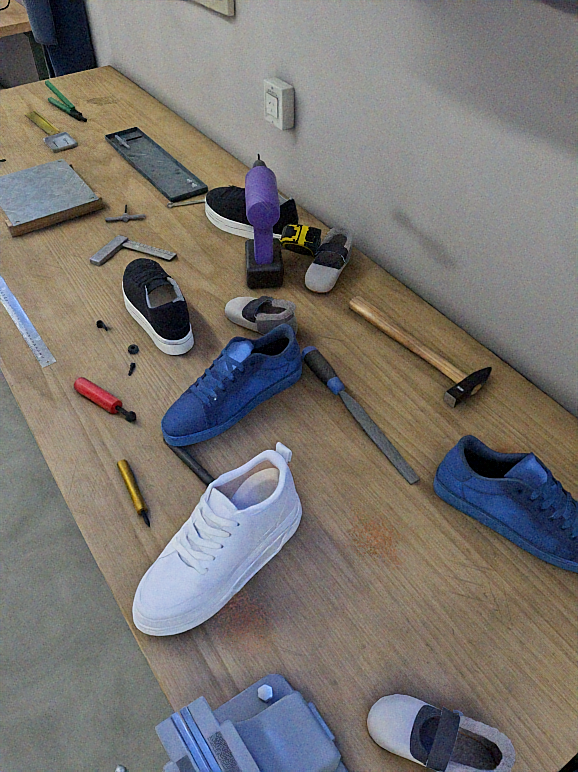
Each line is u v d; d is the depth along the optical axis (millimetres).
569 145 806
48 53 2136
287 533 813
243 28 1333
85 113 1812
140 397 1017
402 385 1038
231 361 930
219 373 932
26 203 1388
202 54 1534
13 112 1824
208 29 1458
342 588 788
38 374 1053
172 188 1489
